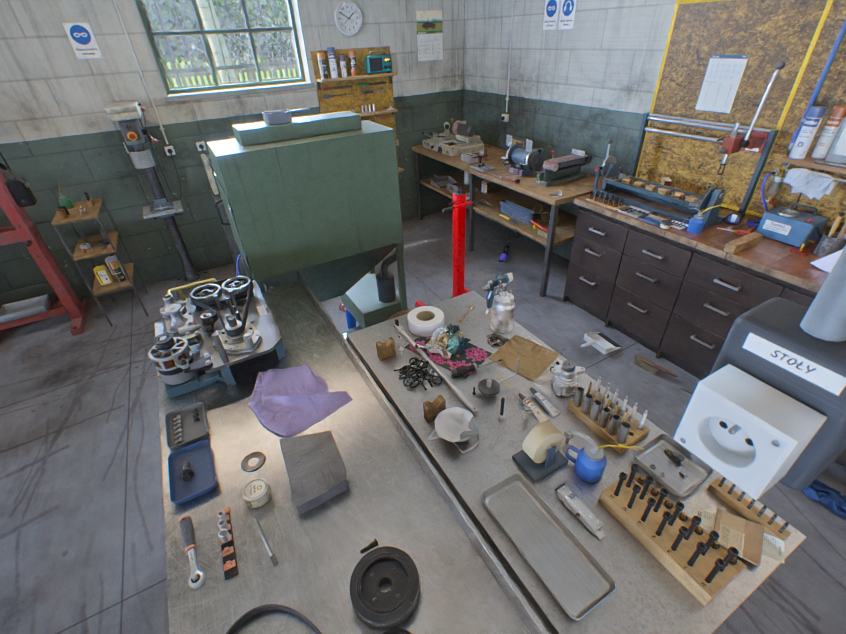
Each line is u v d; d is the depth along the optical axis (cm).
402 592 91.5
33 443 244.5
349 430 133.3
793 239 219.2
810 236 215.3
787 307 32.2
